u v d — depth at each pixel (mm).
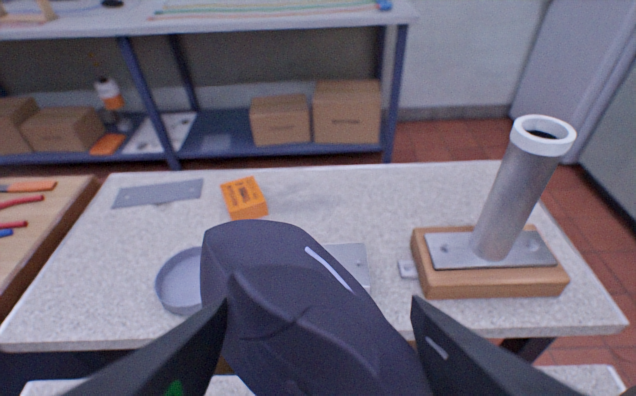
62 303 413
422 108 2204
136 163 2012
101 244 481
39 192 572
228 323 119
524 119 304
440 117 2251
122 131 1971
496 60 2004
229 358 126
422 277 403
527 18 1851
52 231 510
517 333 382
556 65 1741
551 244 455
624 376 1067
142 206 538
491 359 80
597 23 1473
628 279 1323
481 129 2164
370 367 92
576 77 1606
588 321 374
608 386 380
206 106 2177
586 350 1129
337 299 99
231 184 523
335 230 486
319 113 1693
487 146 2022
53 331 386
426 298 395
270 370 99
